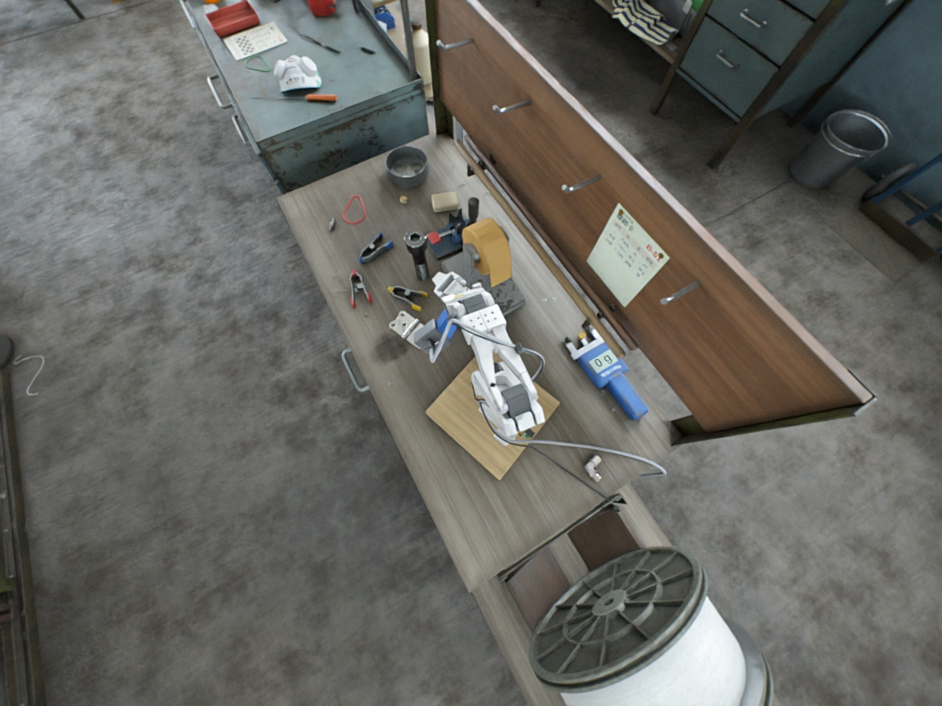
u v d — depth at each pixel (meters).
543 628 0.970
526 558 1.009
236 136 2.060
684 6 1.933
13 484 1.363
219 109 2.142
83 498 1.369
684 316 0.509
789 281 1.699
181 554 1.300
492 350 0.476
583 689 0.689
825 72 1.718
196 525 1.334
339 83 0.959
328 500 1.363
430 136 0.955
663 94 1.993
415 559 1.291
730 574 1.270
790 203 1.868
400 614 1.232
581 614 0.906
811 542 1.305
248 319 1.639
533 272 0.802
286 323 1.631
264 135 0.890
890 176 1.720
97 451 1.432
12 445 1.425
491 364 0.464
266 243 1.791
